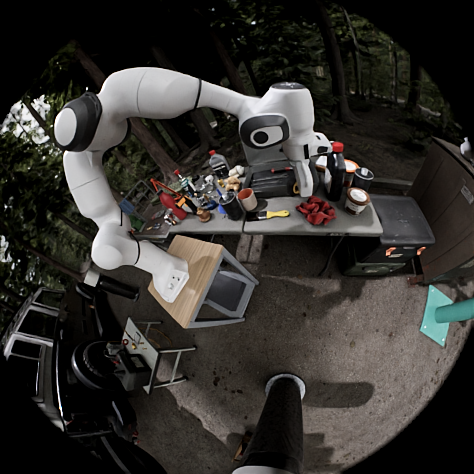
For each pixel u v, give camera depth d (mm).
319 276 896
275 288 1018
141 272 2042
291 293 935
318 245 1032
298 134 194
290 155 260
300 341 698
